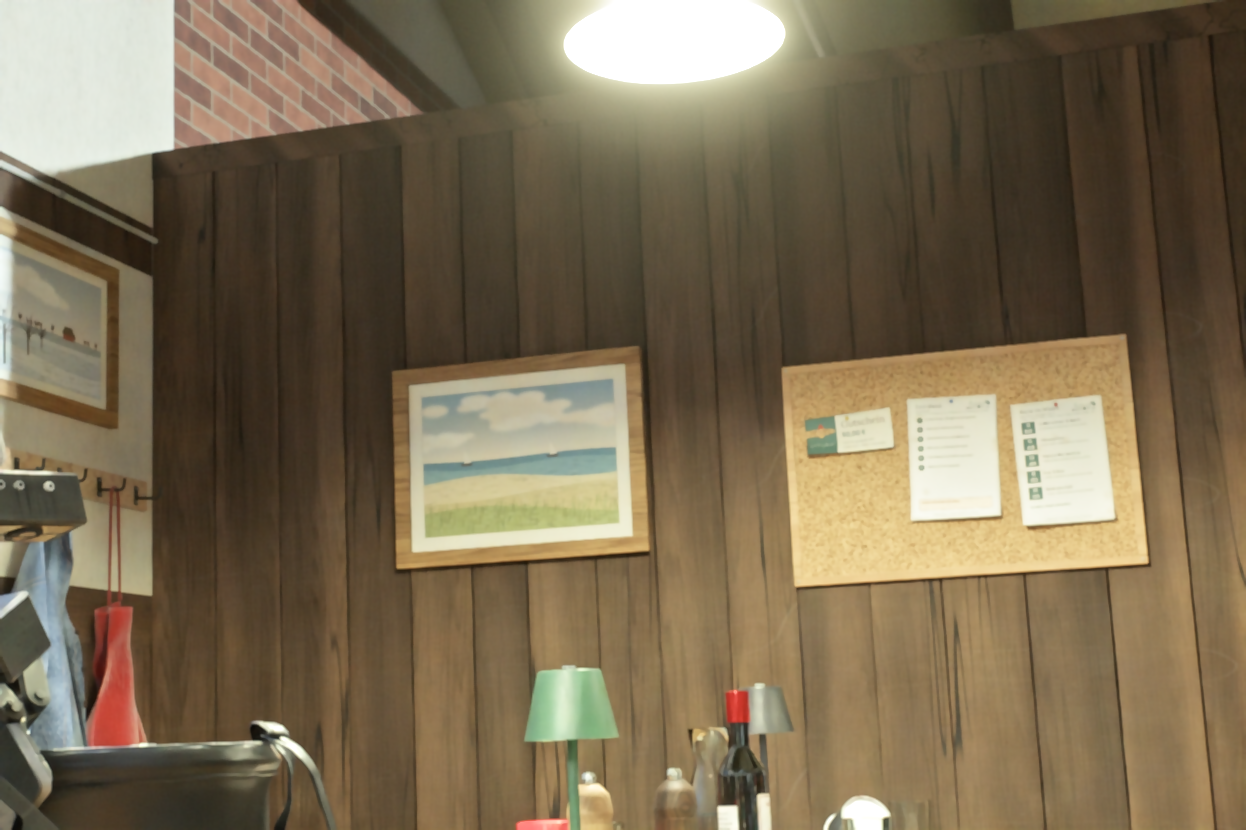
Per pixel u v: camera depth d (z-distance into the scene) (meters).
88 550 4.534
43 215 4.466
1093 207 4.307
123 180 4.865
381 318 4.759
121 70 4.907
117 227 4.807
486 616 4.549
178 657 4.760
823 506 4.352
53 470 4.382
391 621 4.615
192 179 4.981
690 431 4.483
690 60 3.031
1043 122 4.371
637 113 4.658
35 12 4.519
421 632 4.588
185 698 4.736
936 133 4.438
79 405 4.499
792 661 4.324
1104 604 4.154
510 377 4.621
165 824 0.878
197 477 4.830
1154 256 4.250
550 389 4.587
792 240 4.494
